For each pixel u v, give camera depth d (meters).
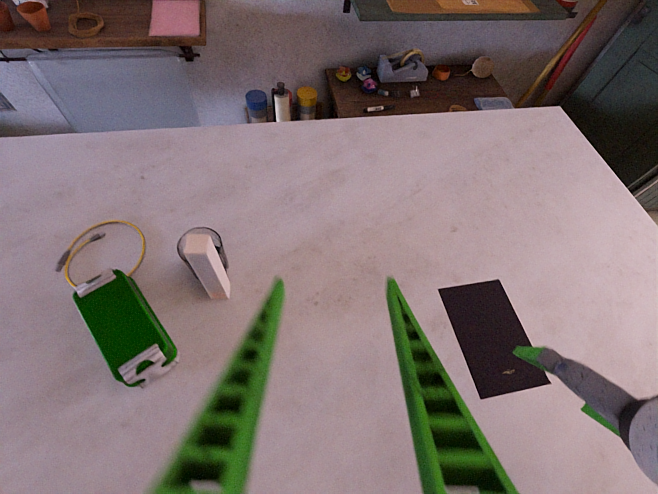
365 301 0.681
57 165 0.790
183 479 0.102
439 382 0.124
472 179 0.883
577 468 0.560
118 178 0.786
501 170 0.910
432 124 0.984
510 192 0.871
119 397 0.556
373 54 1.333
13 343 0.584
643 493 0.550
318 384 0.593
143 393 0.562
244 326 0.634
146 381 0.549
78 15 0.933
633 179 1.419
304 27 1.195
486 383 0.616
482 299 0.704
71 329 0.604
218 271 0.569
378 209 0.805
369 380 0.603
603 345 0.676
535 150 0.964
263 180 0.820
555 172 0.924
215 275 0.561
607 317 0.709
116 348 0.527
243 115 1.466
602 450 0.577
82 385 0.560
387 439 0.558
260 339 0.151
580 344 0.673
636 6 1.366
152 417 0.545
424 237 0.774
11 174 0.766
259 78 1.331
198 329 0.624
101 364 0.579
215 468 0.102
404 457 0.547
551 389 0.623
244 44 1.207
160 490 0.092
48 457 0.507
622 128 1.405
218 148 0.862
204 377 0.582
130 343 0.533
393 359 0.626
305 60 1.302
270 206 0.782
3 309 0.612
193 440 0.106
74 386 0.558
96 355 0.586
